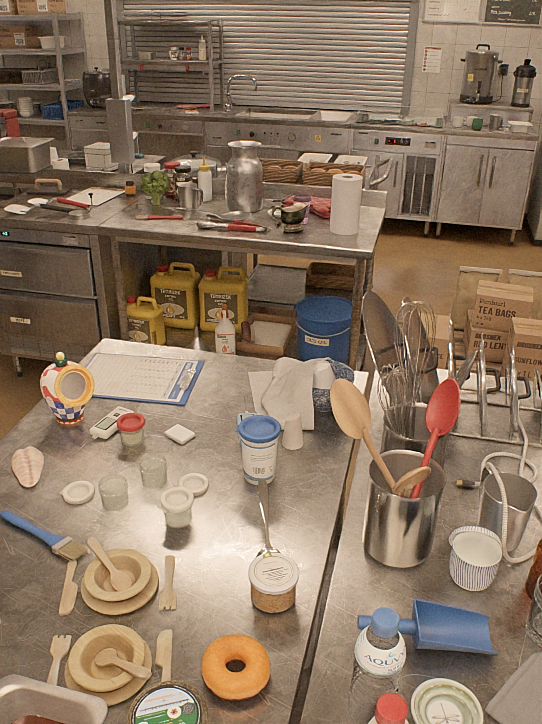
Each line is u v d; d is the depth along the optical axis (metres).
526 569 1.087
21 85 5.843
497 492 1.160
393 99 5.616
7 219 2.882
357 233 2.731
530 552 1.111
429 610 0.976
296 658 0.991
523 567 1.091
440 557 1.112
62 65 5.688
